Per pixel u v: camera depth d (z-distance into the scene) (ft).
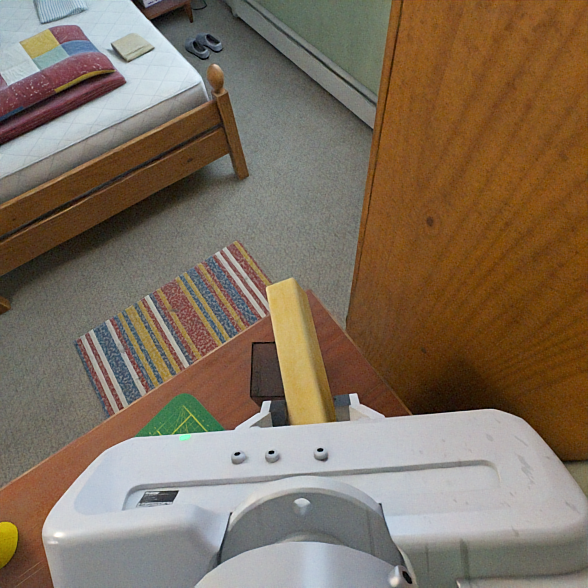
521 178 1.341
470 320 2.131
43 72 4.883
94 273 6.341
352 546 0.396
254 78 8.381
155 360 5.554
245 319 5.749
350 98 7.247
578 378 1.652
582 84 1.024
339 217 6.500
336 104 7.803
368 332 3.874
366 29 6.197
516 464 0.448
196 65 8.750
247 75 8.447
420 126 1.625
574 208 1.235
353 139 7.315
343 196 6.700
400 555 0.397
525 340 1.815
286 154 7.258
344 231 6.363
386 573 0.288
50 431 5.211
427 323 2.614
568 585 0.349
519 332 1.820
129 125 5.252
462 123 1.428
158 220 6.754
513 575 0.362
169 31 9.465
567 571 0.360
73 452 1.769
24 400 5.436
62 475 1.727
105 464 0.532
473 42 1.216
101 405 5.308
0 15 6.425
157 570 0.380
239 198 6.847
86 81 5.180
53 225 5.526
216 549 0.379
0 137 4.845
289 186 6.891
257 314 5.772
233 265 6.196
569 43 0.998
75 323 5.940
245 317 5.764
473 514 0.383
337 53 7.167
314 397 0.719
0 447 5.162
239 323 5.726
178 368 5.475
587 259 1.297
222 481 0.487
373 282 3.035
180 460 0.535
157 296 6.036
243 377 1.875
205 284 6.073
